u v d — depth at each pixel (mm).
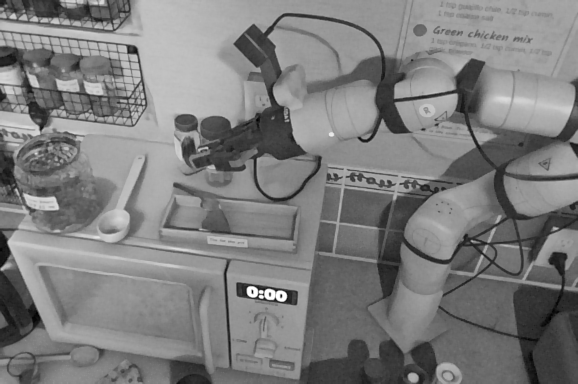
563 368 920
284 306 877
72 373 1031
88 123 1132
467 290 1223
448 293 1157
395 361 1085
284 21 914
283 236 899
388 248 1239
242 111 1053
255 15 914
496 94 614
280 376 1022
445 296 1208
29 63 971
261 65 671
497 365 1088
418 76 612
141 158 1041
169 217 909
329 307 1174
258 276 843
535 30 858
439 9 858
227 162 711
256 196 979
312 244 896
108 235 847
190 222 913
